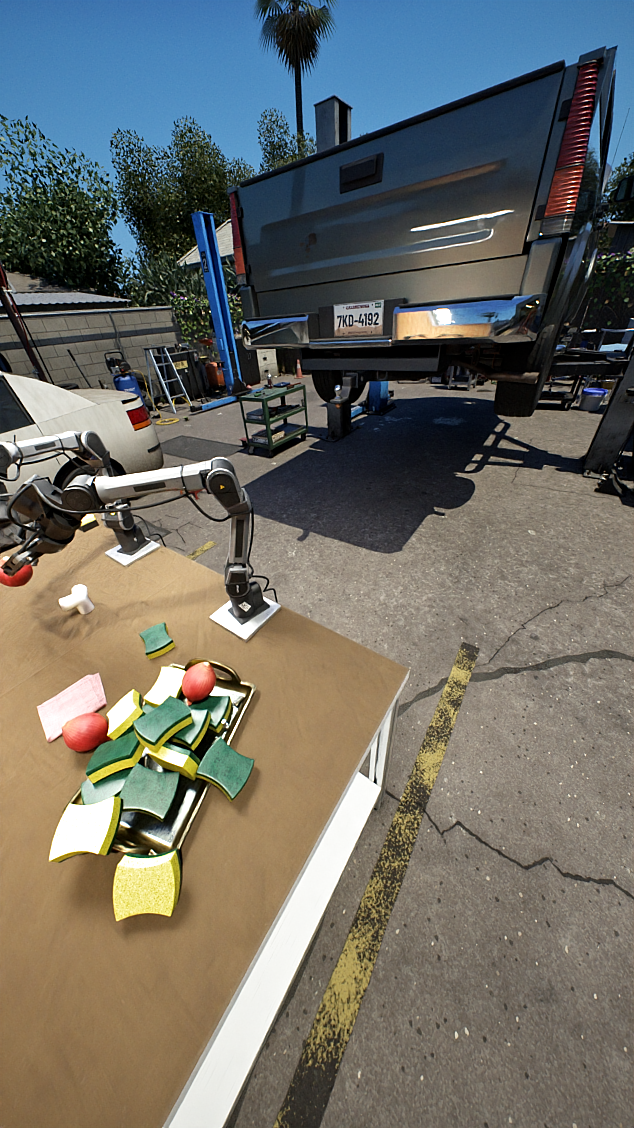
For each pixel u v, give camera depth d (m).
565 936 0.973
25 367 6.063
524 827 1.178
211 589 1.064
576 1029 0.850
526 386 2.200
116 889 0.477
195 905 0.490
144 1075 0.382
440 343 1.605
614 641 1.762
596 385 6.288
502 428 4.688
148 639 0.878
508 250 1.383
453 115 1.279
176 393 7.656
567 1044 0.834
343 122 3.302
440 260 1.522
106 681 0.814
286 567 2.489
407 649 1.820
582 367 2.884
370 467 3.912
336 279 1.808
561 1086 0.791
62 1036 0.407
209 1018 0.410
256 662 0.826
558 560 2.321
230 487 0.691
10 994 0.436
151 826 0.567
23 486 0.615
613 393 3.166
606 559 2.292
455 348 1.774
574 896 1.035
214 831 0.559
